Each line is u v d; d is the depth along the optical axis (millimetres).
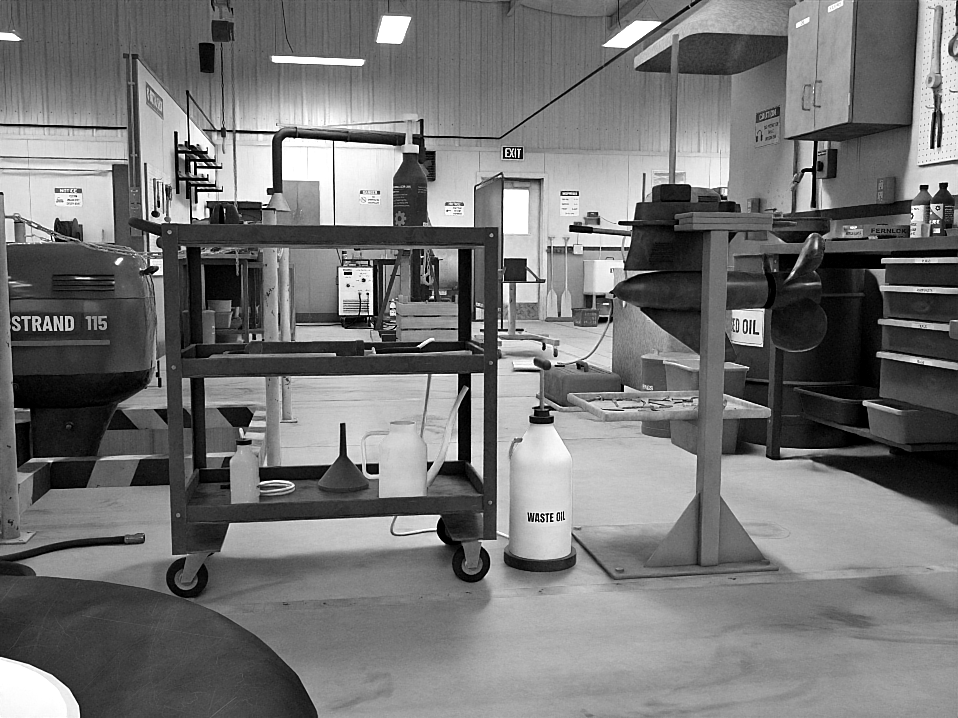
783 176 5146
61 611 585
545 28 13309
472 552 2363
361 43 12887
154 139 7968
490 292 2266
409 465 2371
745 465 3806
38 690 514
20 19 12122
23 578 638
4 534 2714
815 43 4222
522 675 1845
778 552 2647
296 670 1863
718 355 2423
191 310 2560
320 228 2183
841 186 4579
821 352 4109
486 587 2349
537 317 13901
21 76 12184
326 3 12734
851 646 1992
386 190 13150
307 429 4600
